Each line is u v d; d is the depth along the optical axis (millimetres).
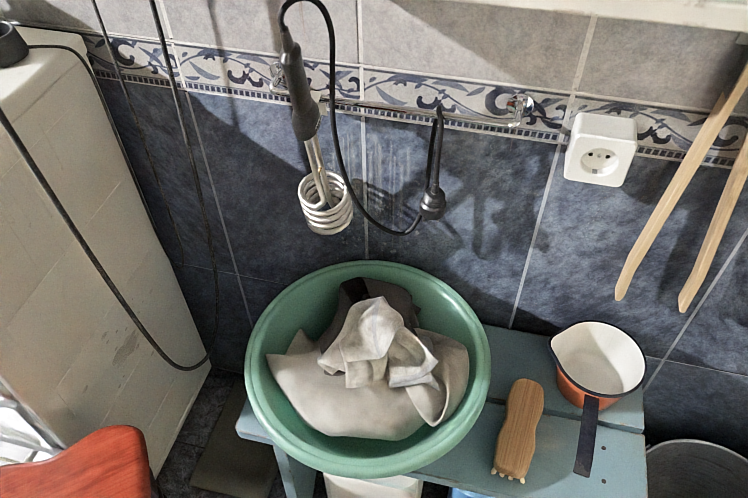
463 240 921
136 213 1004
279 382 856
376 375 834
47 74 753
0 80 727
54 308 848
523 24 653
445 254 954
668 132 703
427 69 723
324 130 831
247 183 949
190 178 974
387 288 931
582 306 961
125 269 1002
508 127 694
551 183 800
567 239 865
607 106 699
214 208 1015
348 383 808
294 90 652
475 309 1037
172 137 916
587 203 808
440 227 913
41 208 788
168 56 726
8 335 774
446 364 828
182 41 783
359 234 970
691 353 979
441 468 875
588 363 981
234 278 1154
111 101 893
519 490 853
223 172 944
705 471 1093
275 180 928
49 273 825
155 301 1115
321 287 968
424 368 811
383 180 872
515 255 916
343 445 890
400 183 868
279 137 862
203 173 958
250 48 764
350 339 829
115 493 817
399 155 830
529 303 988
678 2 443
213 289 1201
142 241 1037
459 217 888
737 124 675
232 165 928
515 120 694
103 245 931
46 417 875
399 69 733
